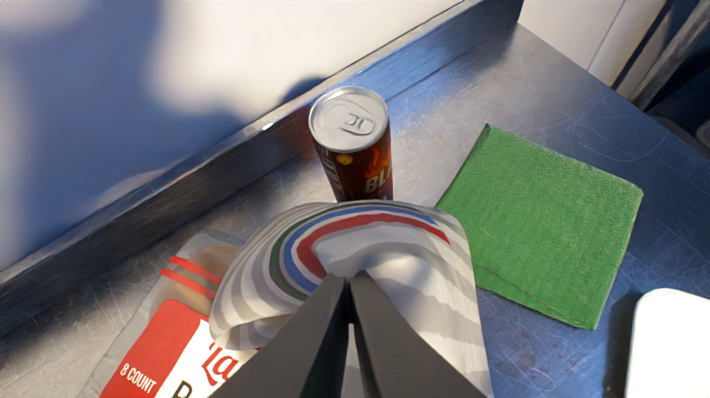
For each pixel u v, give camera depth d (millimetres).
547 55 410
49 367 320
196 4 244
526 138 366
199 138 326
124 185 317
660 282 293
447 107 394
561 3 500
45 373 318
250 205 369
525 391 271
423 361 65
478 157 354
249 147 341
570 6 520
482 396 57
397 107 402
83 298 346
